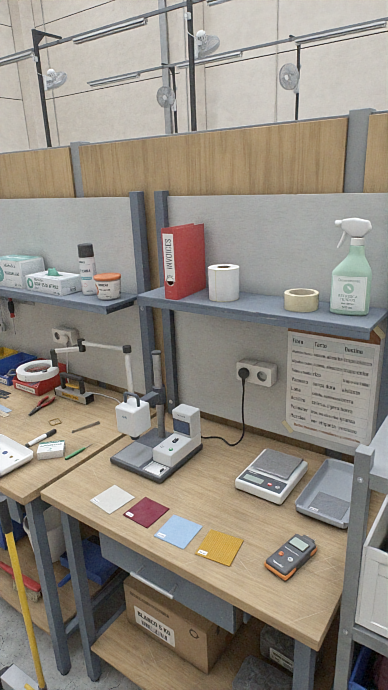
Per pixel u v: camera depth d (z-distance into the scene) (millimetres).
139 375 2042
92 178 1899
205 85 11609
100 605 1946
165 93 10060
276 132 1409
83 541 2226
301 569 1164
